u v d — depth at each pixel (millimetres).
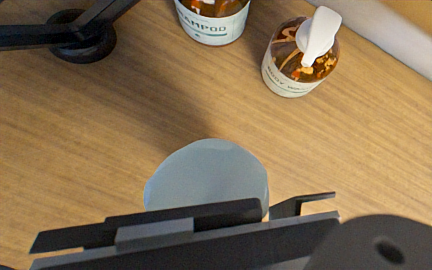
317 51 289
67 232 128
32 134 339
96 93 365
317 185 450
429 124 537
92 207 351
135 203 366
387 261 66
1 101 333
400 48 504
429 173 525
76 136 353
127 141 371
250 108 429
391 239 74
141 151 375
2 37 297
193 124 400
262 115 433
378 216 79
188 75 404
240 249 136
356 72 497
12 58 341
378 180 488
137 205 367
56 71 354
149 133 380
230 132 415
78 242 126
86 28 351
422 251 76
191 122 399
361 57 504
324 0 469
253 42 441
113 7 342
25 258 325
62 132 349
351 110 485
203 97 408
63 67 356
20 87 340
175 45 403
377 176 488
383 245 73
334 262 58
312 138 456
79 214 346
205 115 406
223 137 411
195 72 408
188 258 128
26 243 326
